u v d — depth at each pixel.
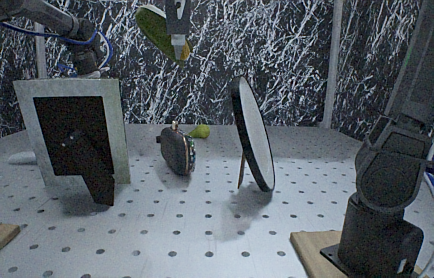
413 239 0.242
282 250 0.357
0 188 0.513
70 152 0.486
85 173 0.478
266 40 1.200
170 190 0.541
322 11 1.171
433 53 0.216
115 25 1.165
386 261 0.255
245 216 0.446
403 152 0.232
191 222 0.424
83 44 0.623
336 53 1.195
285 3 1.160
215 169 0.670
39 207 0.448
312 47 1.213
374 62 0.921
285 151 0.853
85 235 0.376
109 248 0.350
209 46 1.201
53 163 0.508
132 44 1.189
